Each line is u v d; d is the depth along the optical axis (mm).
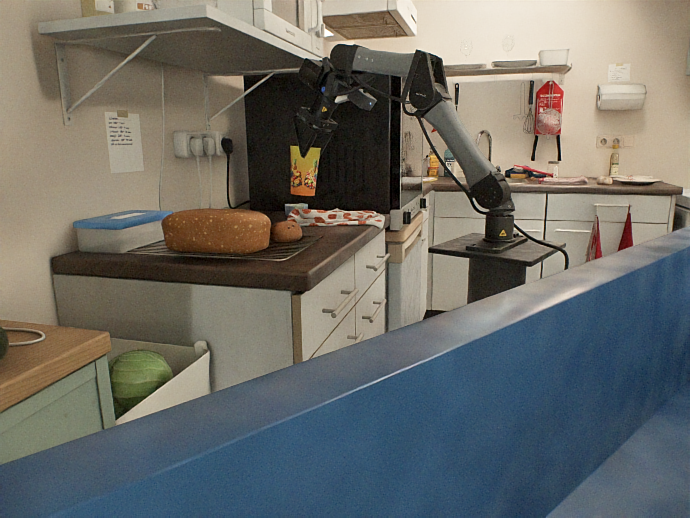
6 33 968
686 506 143
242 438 69
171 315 1036
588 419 149
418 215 2131
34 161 1047
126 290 1054
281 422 73
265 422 73
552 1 3018
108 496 58
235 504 70
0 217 978
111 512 58
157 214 1210
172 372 1025
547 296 129
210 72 1610
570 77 3080
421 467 97
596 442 157
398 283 1798
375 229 1461
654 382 186
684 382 214
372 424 86
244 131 1942
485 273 1086
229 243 1019
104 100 1230
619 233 2658
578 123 3123
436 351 97
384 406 87
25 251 1036
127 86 1305
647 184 2644
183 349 1010
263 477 72
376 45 3349
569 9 3003
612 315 148
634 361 168
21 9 996
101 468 62
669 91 2953
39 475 61
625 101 2927
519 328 113
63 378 592
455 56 3232
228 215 1020
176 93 1511
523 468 126
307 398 79
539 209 2741
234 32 1034
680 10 2852
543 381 126
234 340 1008
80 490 58
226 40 1113
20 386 525
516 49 3128
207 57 1329
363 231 1357
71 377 603
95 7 1005
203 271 993
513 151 3261
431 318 115
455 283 2953
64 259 1083
